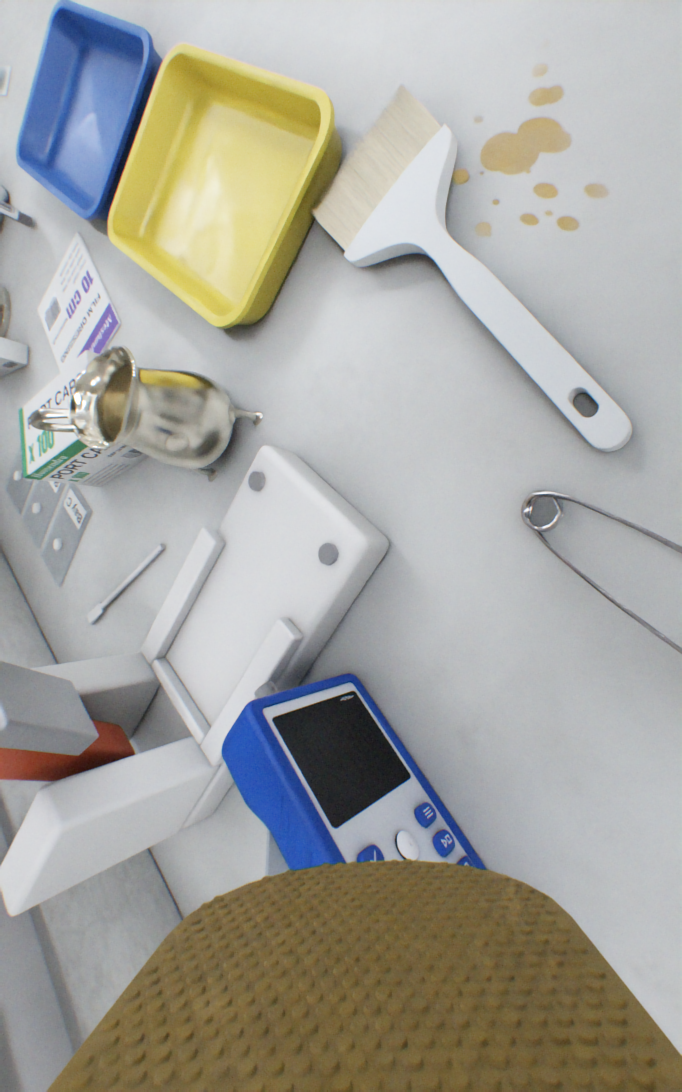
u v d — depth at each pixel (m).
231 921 0.128
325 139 0.304
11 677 0.247
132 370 0.280
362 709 0.286
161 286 0.441
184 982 0.104
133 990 0.102
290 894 0.141
